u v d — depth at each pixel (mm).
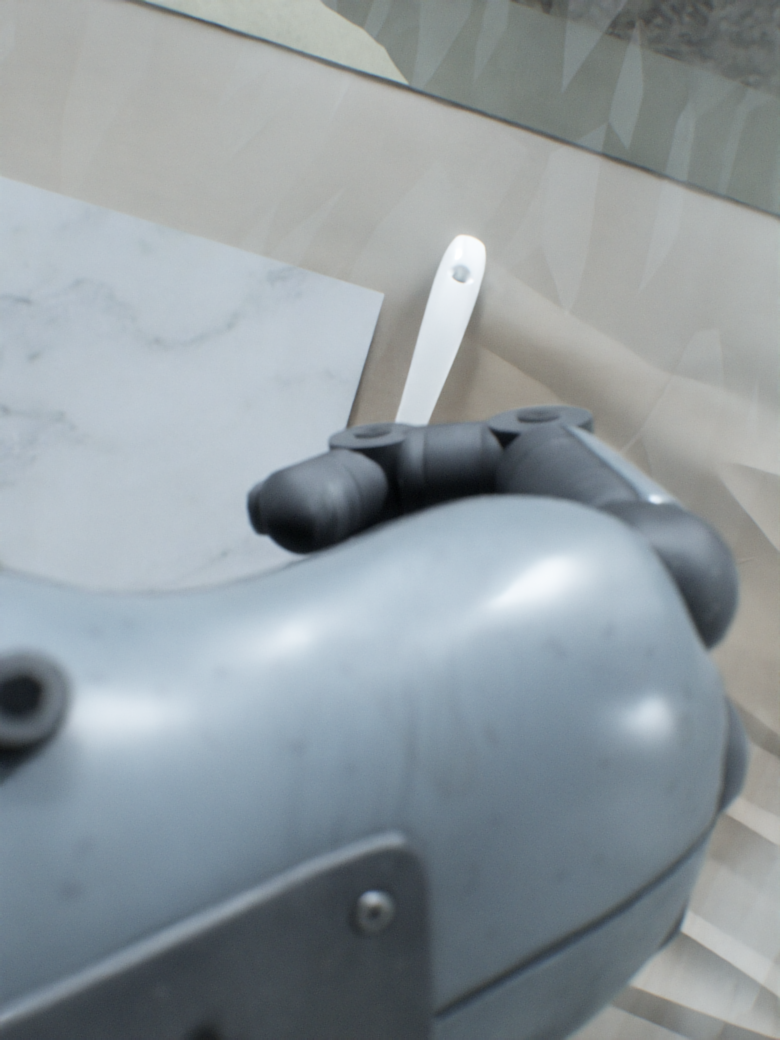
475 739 57
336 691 54
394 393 249
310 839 51
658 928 79
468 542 64
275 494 114
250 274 242
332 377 246
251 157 240
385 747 54
